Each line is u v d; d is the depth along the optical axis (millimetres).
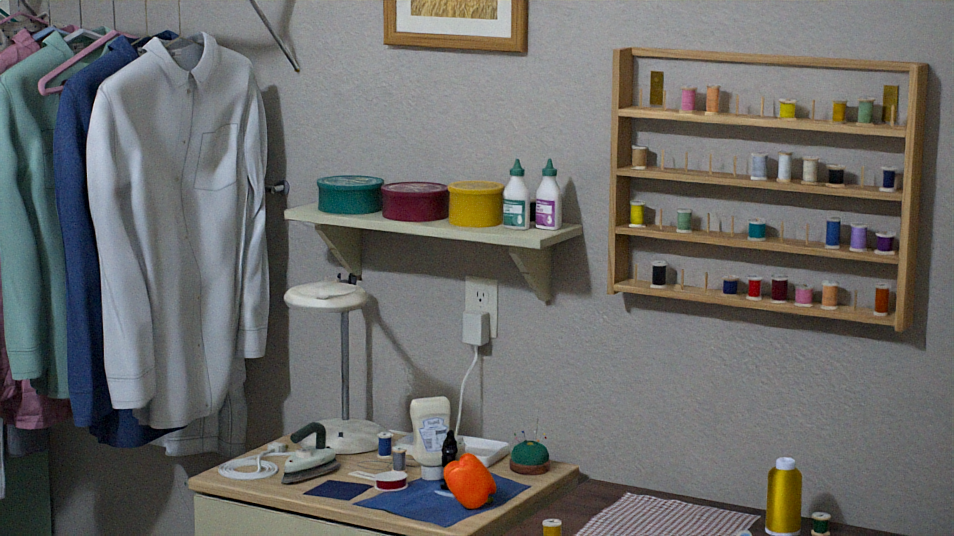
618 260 3189
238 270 3459
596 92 3200
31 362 3290
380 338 3527
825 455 3109
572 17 3197
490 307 3384
